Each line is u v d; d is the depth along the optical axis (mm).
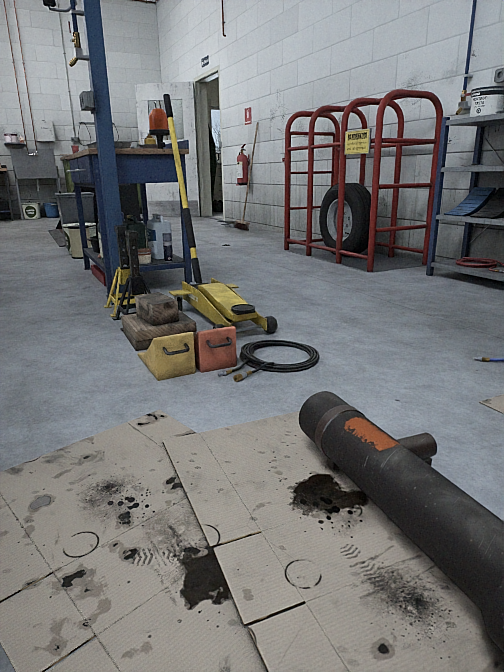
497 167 2706
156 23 8648
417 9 3468
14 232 6355
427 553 820
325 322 2324
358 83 4146
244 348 1908
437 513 808
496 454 1226
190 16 7243
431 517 811
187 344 1712
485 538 736
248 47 5788
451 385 1622
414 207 3787
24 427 1400
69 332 2245
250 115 6003
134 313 2281
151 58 8774
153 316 2005
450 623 761
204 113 7690
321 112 3815
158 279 3345
